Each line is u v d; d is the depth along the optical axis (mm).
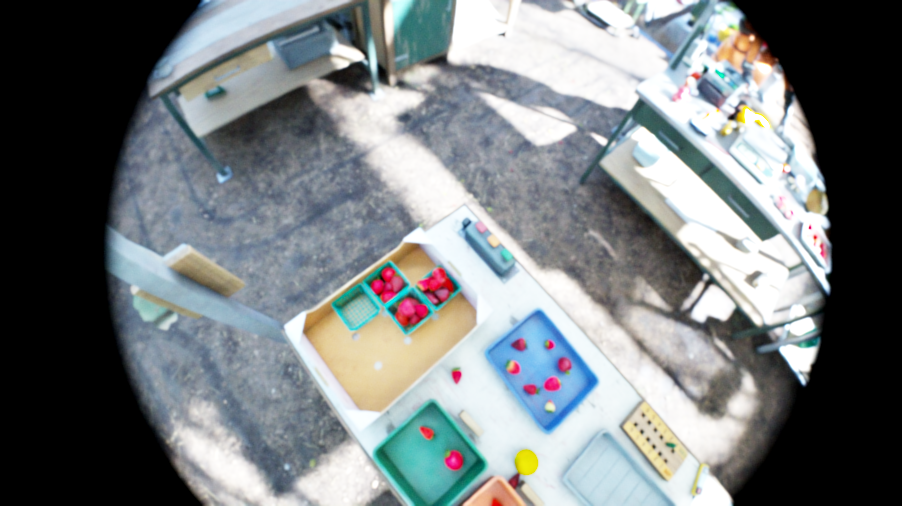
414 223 2057
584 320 1939
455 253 1073
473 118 2478
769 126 1652
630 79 2961
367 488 1460
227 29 1497
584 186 2346
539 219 2185
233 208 1945
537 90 2702
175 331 1610
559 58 2938
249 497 1355
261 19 1549
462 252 1078
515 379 935
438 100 2511
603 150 2017
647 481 853
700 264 1914
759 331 1783
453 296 1010
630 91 2884
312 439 1514
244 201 1972
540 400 919
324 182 2095
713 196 2133
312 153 2176
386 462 779
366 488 1460
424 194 2151
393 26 2072
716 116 1579
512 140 2436
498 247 1039
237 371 1586
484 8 2651
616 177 2073
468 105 2528
